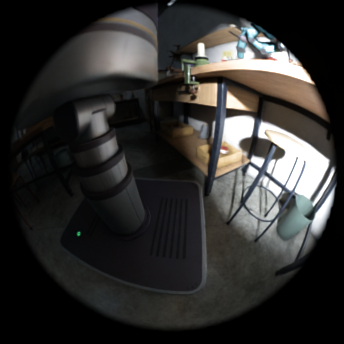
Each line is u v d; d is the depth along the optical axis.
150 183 0.607
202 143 1.241
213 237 0.589
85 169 0.205
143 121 3.279
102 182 0.232
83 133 0.180
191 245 0.333
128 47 0.078
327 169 0.229
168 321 0.159
